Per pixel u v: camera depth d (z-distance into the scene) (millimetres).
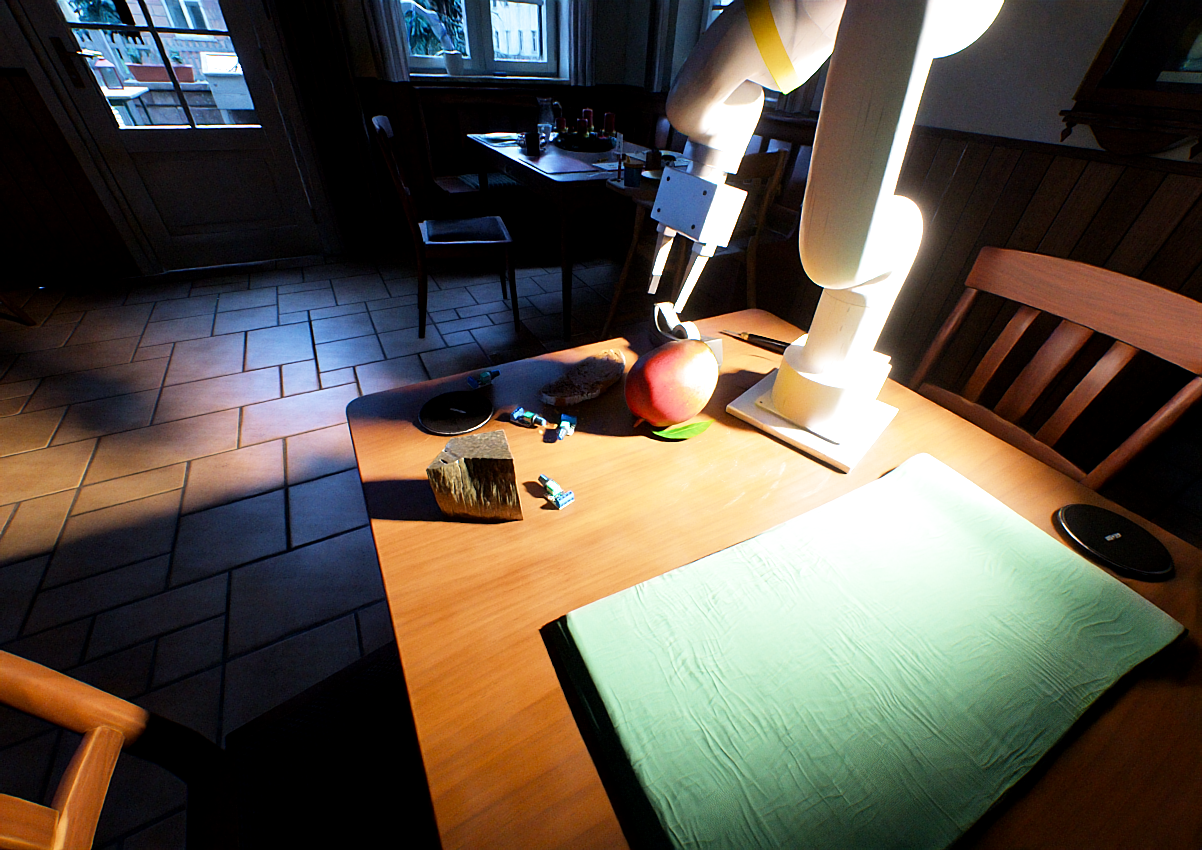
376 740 583
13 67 2174
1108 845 319
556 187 1991
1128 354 765
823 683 388
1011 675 400
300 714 610
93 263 2661
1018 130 1656
